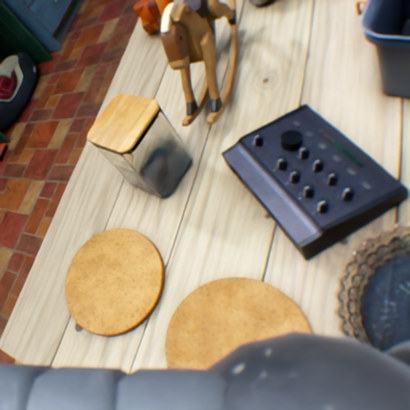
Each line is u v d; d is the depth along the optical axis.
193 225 0.564
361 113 0.471
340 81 0.512
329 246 0.424
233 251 0.505
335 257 0.418
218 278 0.501
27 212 2.052
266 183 0.477
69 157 2.054
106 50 2.343
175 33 0.493
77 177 0.789
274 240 0.476
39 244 1.868
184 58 0.513
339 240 0.420
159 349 0.505
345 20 0.549
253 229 0.501
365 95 0.477
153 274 0.555
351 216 0.392
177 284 0.535
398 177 0.407
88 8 2.798
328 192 0.421
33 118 2.501
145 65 0.825
